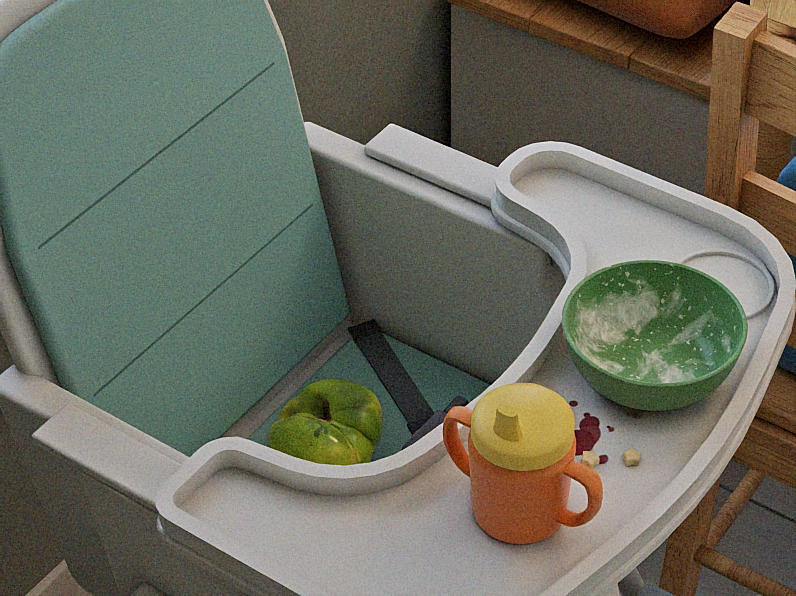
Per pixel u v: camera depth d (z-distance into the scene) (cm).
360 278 170.2
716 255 149.0
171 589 138.6
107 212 143.8
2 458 199.6
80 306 143.6
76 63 138.1
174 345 153.1
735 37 150.1
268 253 160.1
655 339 141.1
